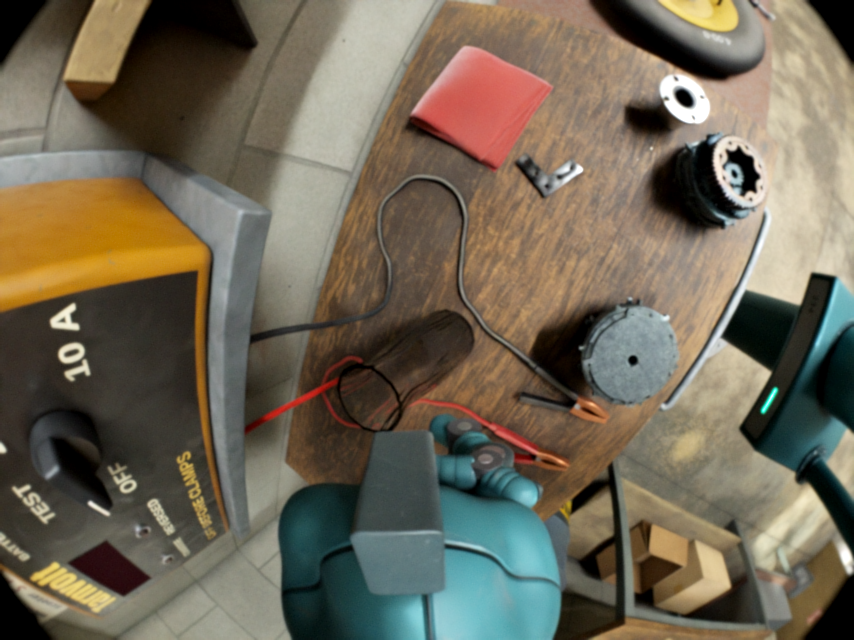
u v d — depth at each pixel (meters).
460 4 0.293
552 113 0.301
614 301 0.325
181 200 0.124
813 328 0.184
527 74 0.293
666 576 0.703
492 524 0.065
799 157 0.430
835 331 0.146
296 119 0.278
